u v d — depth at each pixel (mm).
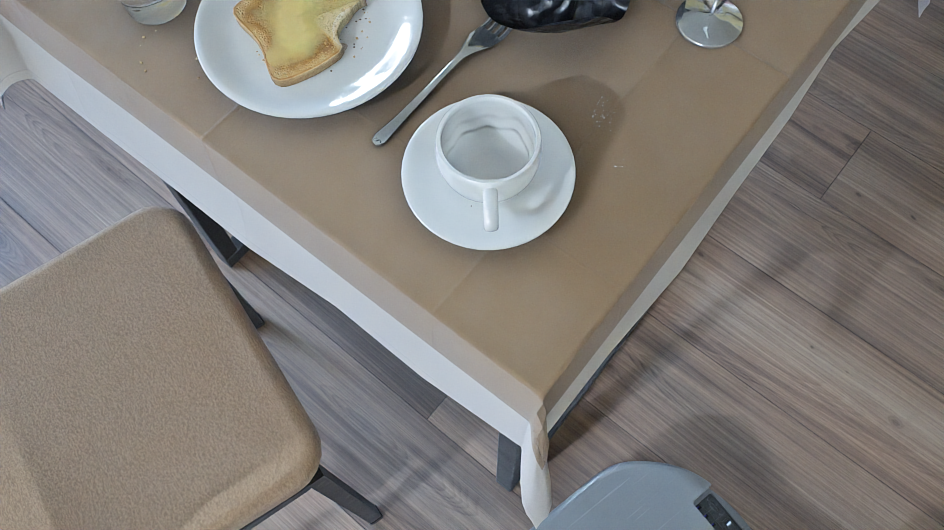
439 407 1357
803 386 1364
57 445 879
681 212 654
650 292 772
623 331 790
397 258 640
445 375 753
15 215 1513
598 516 1130
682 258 810
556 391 625
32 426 888
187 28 735
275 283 1452
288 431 882
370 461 1323
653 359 1386
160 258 967
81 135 1582
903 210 1495
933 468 1307
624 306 661
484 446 1330
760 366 1379
